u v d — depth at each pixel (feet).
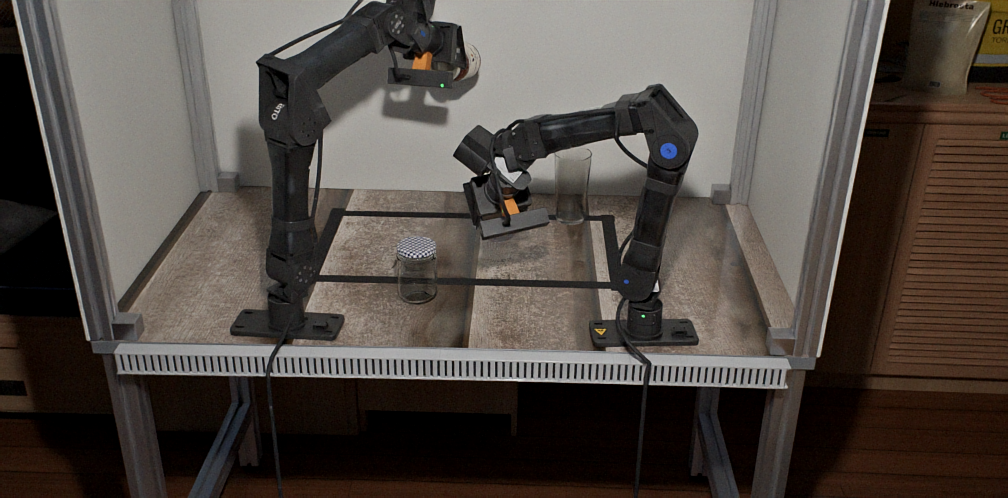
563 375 5.639
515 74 7.177
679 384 5.651
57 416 9.247
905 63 9.556
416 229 7.021
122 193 6.087
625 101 5.171
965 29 8.579
